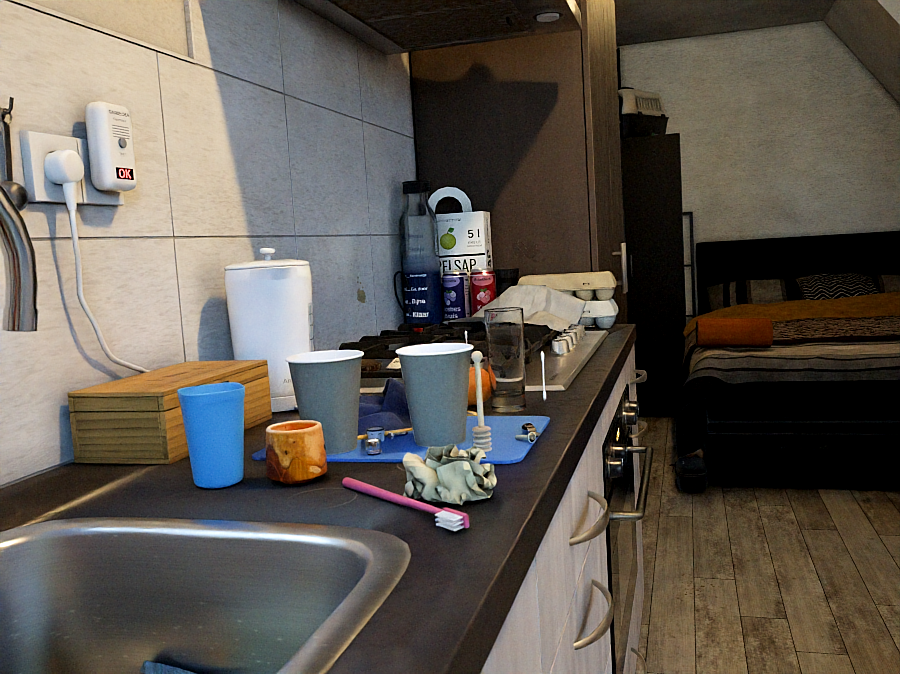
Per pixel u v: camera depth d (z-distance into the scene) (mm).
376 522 711
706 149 5553
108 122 1026
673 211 5052
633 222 5124
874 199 5308
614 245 2764
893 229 5296
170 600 729
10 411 921
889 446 3485
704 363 3651
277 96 1553
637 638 1940
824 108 5330
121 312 1107
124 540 736
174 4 1259
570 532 961
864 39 4889
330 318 1751
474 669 511
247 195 1435
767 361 3586
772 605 2548
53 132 998
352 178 1892
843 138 5318
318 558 681
